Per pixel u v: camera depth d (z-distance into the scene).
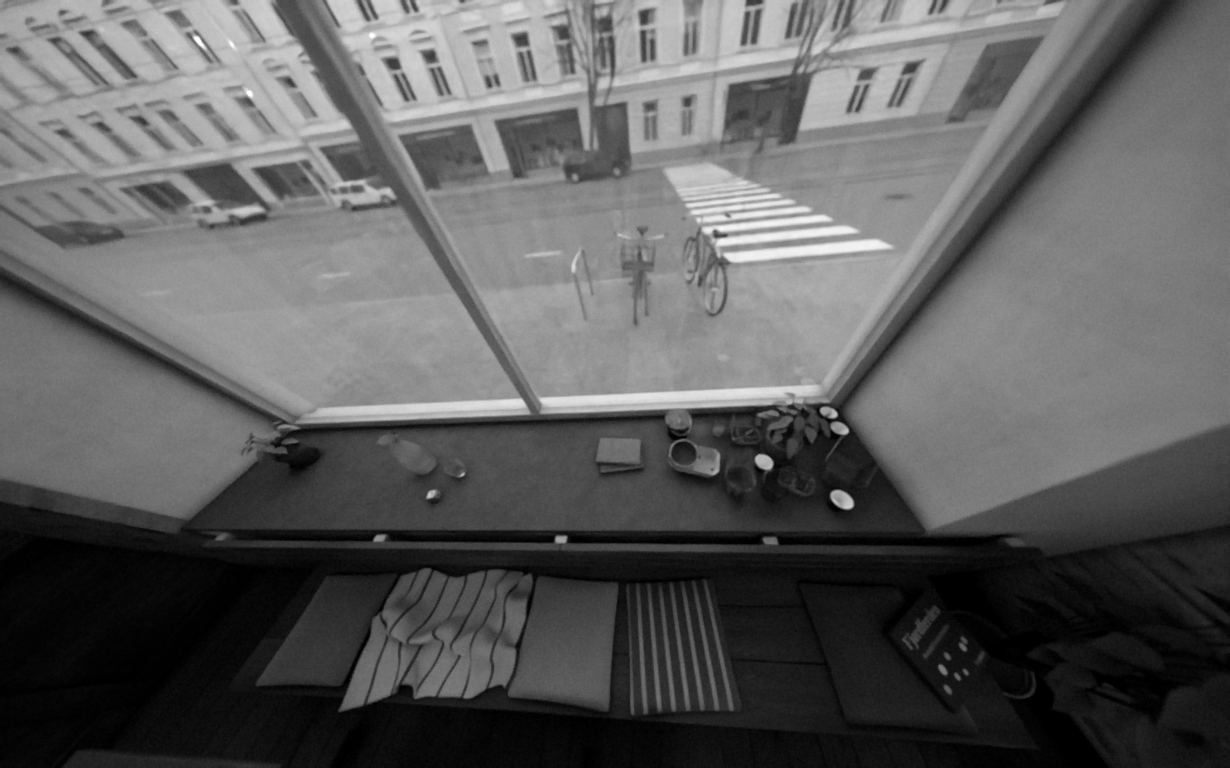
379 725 1.236
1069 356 0.519
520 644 1.088
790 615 1.067
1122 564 0.865
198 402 1.142
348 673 1.078
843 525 0.847
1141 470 0.490
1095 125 0.474
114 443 0.959
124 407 0.981
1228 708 0.557
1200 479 0.511
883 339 0.888
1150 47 0.420
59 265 0.885
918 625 0.960
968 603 1.296
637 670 0.972
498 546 0.932
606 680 0.969
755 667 0.977
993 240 0.621
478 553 0.982
